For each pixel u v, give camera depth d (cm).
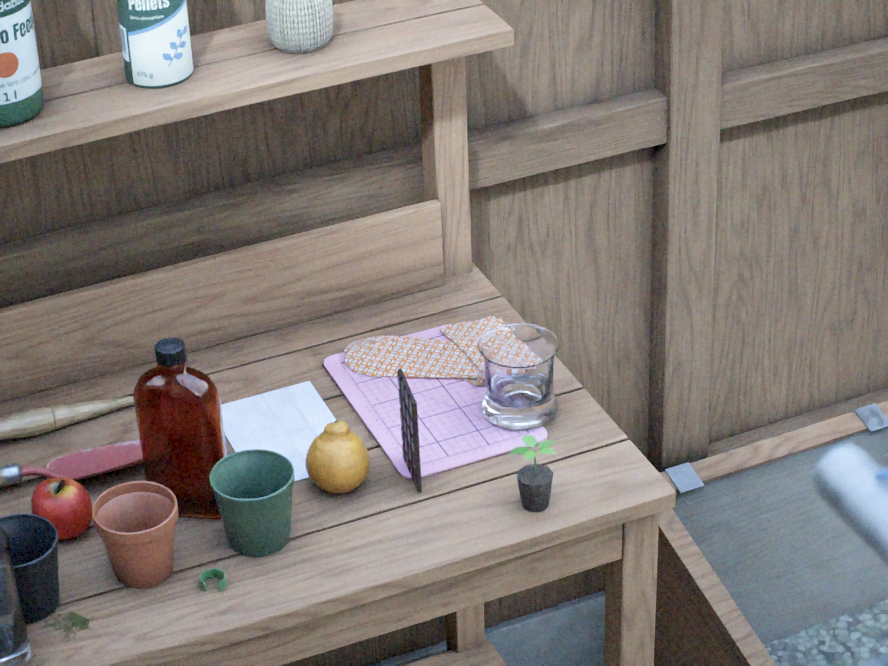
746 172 287.5
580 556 222.8
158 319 243.8
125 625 205.6
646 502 219.9
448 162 251.4
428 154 252.4
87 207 247.3
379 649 304.6
